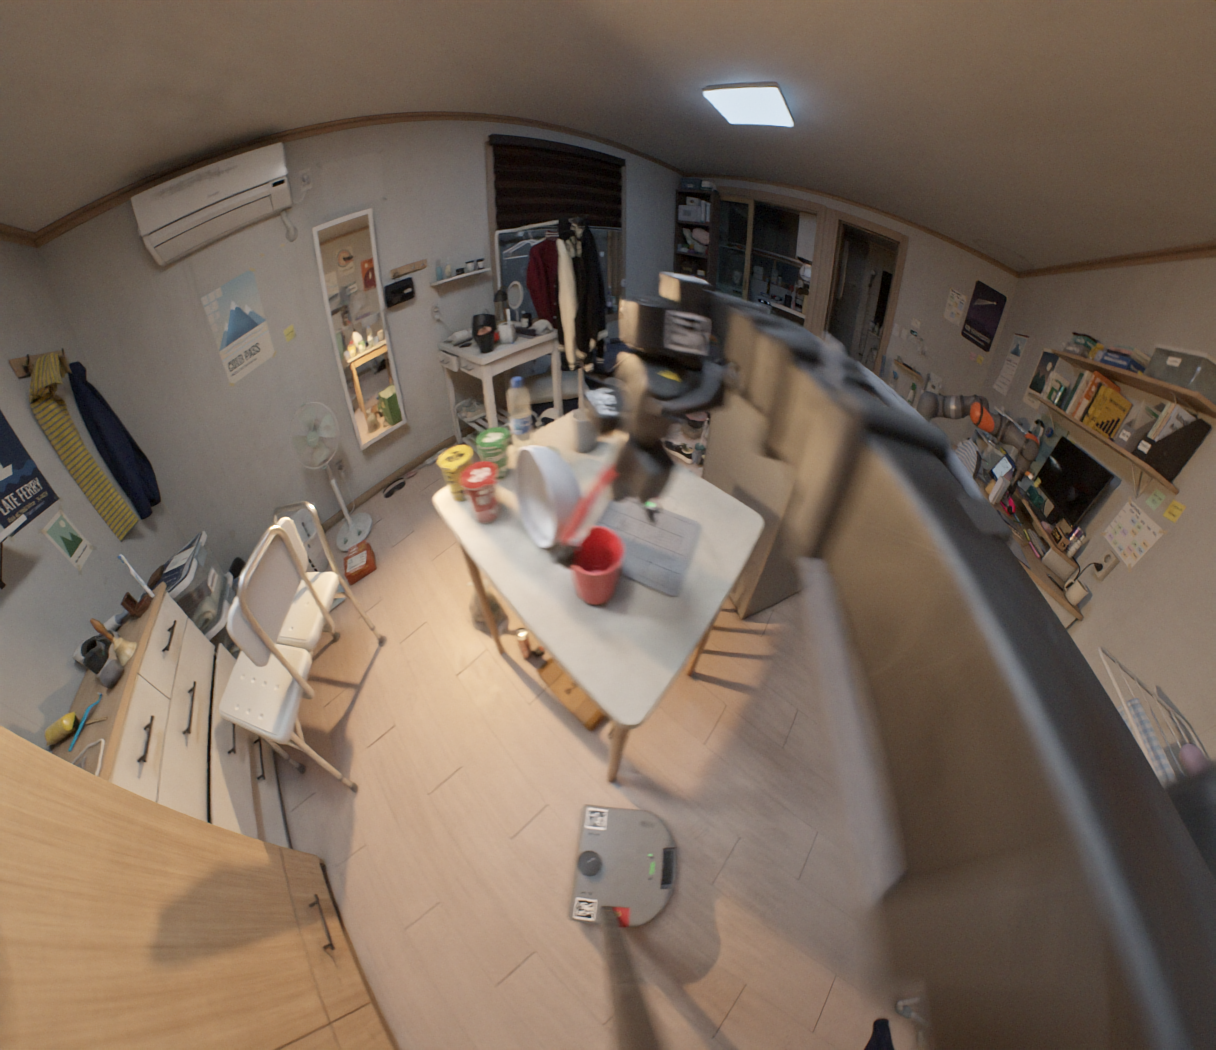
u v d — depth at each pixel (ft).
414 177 4.429
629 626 2.013
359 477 6.551
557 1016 1.332
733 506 2.764
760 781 2.994
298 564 2.300
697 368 0.913
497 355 5.701
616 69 3.221
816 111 2.790
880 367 7.697
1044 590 1.421
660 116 5.065
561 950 1.853
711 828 2.717
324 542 3.173
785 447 0.424
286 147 2.186
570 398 8.043
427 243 5.497
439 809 2.848
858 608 0.223
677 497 2.852
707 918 1.983
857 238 9.036
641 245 10.501
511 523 2.659
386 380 5.940
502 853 2.593
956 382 5.624
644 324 0.862
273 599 1.914
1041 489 1.914
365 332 5.091
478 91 3.502
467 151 4.895
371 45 1.466
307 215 3.178
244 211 2.047
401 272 5.348
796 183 7.075
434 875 2.270
